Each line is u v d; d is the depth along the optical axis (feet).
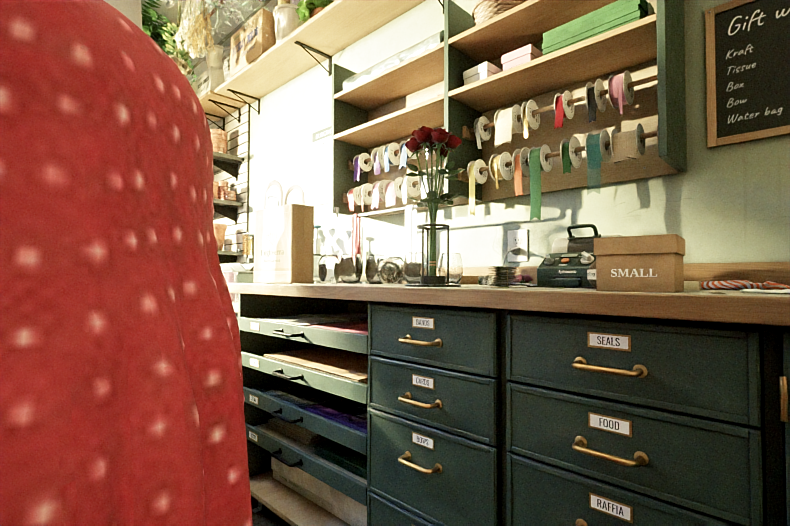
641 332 2.309
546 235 5.157
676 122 3.865
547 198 5.159
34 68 0.718
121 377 0.794
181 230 1.032
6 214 0.684
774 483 1.963
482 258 5.782
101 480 0.716
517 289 2.967
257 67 8.728
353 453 4.719
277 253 5.430
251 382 5.854
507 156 5.004
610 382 2.412
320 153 8.428
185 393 0.887
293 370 4.797
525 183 5.316
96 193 0.784
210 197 1.272
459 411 3.131
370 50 7.496
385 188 6.278
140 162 0.897
